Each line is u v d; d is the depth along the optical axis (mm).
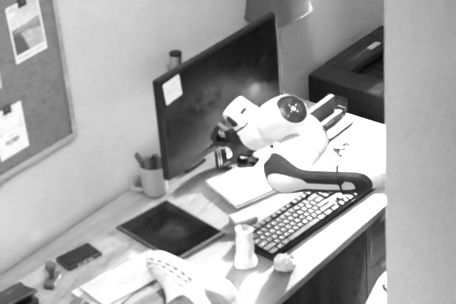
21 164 3111
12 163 3090
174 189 3511
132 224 3341
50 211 3277
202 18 3617
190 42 3598
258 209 3431
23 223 3201
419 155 1687
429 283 1785
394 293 1832
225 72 3395
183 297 3074
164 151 3261
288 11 3652
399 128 1685
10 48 2982
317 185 2712
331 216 3387
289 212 3385
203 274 3012
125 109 3428
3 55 2969
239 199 3449
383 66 4237
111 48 3313
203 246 3266
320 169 2700
